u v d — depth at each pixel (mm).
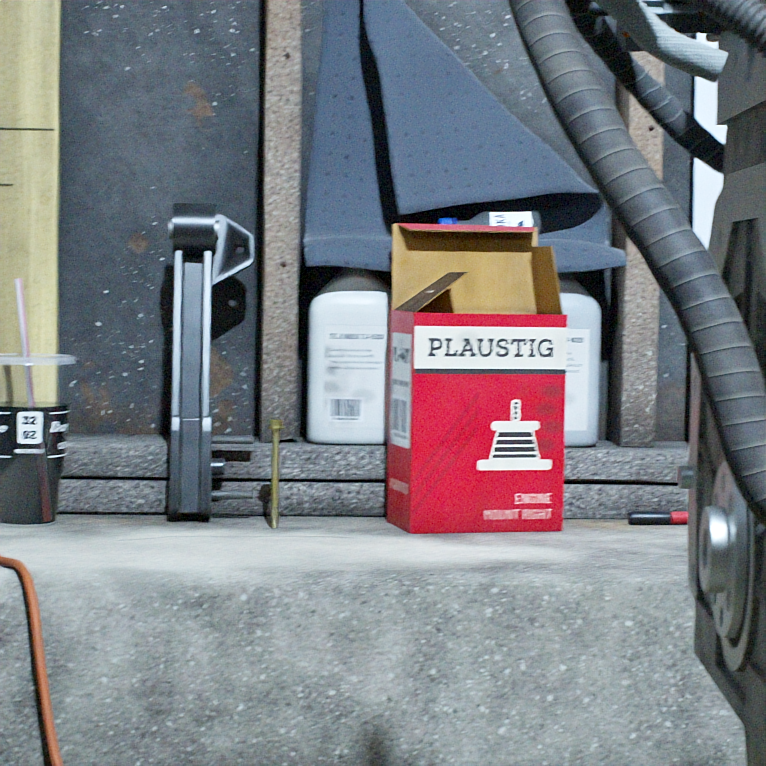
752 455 813
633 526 2159
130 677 1748
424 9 2296
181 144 2284
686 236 828
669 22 1076
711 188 2286
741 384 816
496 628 1783
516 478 2091
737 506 981
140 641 1756
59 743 1731
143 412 2297
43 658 1715
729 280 1080
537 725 1768
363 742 1753
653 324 2250
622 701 1778
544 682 1776
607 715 1774
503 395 2082
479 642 1779
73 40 2266
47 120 2189
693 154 1176
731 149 1083
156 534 2025
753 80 989
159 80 2278
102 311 2287
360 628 1775
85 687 1743
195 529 2069
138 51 2273
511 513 2091
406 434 2081
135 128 2279
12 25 2180
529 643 1782
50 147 2191
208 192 2290
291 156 2206
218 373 2302
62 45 2266
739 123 1057
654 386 2254
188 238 2164
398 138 2200
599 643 1787
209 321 2158
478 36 2303
